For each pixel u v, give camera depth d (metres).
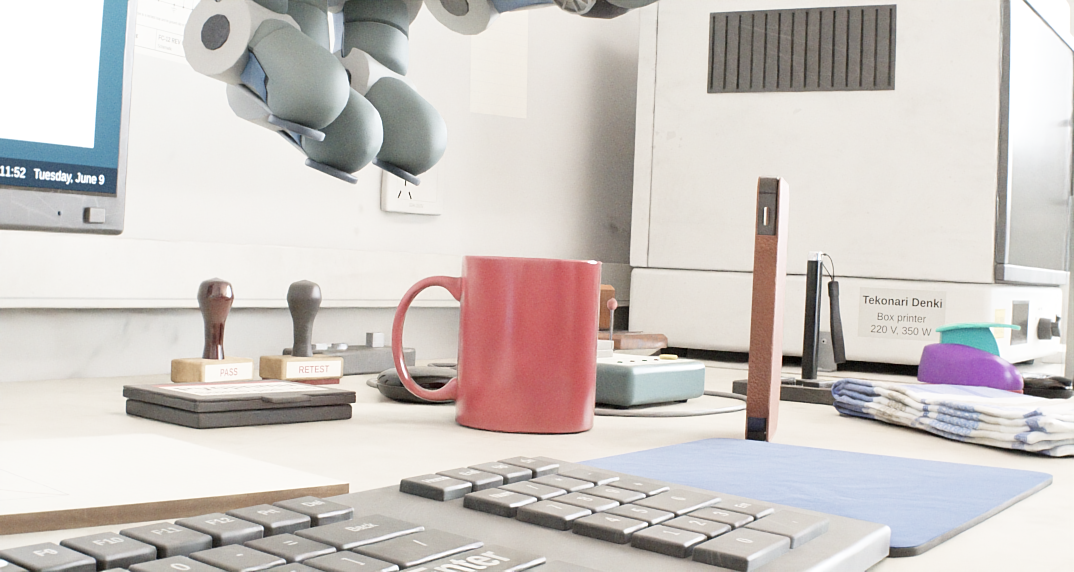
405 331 1.255
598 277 0.763
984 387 0.952
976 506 0.523
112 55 0.740
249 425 0.709
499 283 0.739
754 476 0.590
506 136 1.384
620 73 1.586
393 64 0.412
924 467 0.633
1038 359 1.697
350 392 0.763
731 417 0.868
